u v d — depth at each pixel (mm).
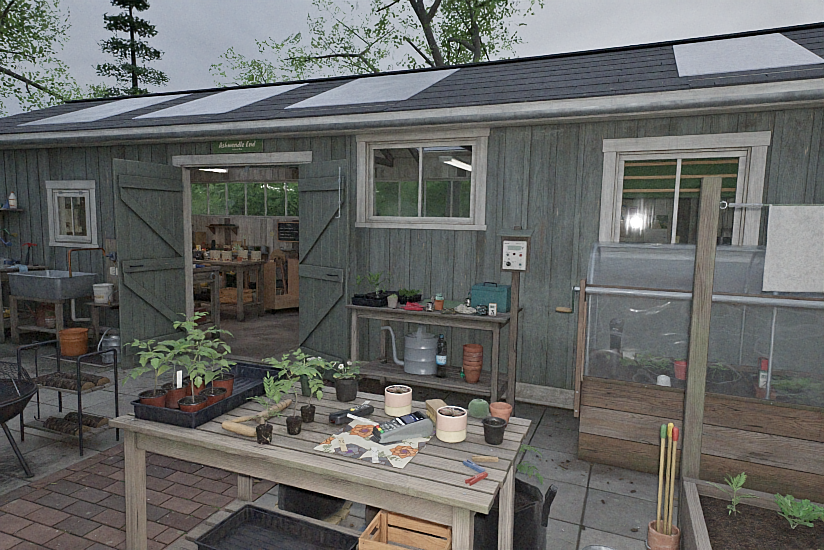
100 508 2703
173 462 3195
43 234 6487
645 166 3992
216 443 1597
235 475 3044
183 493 2847
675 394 3081
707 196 1911
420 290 4517
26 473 3013
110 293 5910
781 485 2923
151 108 6639
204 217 10161
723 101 3384
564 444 3552
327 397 2018
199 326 6214
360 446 1583
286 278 8970
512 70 5377
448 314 3864
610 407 3228
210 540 1979
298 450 1562
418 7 10886
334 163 4551
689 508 1765
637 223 7197
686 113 3624
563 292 4141
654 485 3036
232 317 7794
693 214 6931
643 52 5152
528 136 4132
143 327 5235
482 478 1405
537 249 4190
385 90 5292
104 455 3296
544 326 4213
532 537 2028
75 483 2950
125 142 5633
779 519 1786
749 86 3400
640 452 3185
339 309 4628
